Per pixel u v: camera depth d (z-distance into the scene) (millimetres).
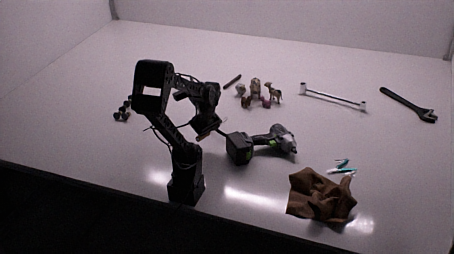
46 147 1808
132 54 2432
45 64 2359
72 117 1972
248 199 1525
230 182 1596
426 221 1413
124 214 2550
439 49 2218
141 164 1697
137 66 1156
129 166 1691
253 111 1944
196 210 1497
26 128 1921
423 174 1583
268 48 2414
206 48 2449
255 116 1914
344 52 2338
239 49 2421
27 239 2436
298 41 2465
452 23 2130
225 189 1569
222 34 2582
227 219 1463
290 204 1481
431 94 1986
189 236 2400
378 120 1850
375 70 2176
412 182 1554
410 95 1987
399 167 1618
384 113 1888
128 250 2345
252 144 1651
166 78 1147
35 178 2830
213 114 1624
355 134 1783
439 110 1886
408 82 2074
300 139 1774
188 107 1993
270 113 1926
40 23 2277
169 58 2375
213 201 1525
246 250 2310
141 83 1169
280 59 2309
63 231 2469
